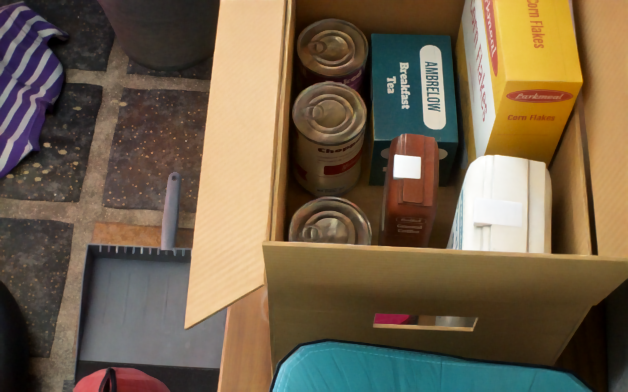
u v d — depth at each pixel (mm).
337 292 800
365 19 1112
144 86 1751
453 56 1136
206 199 949
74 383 1498
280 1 949
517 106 888
